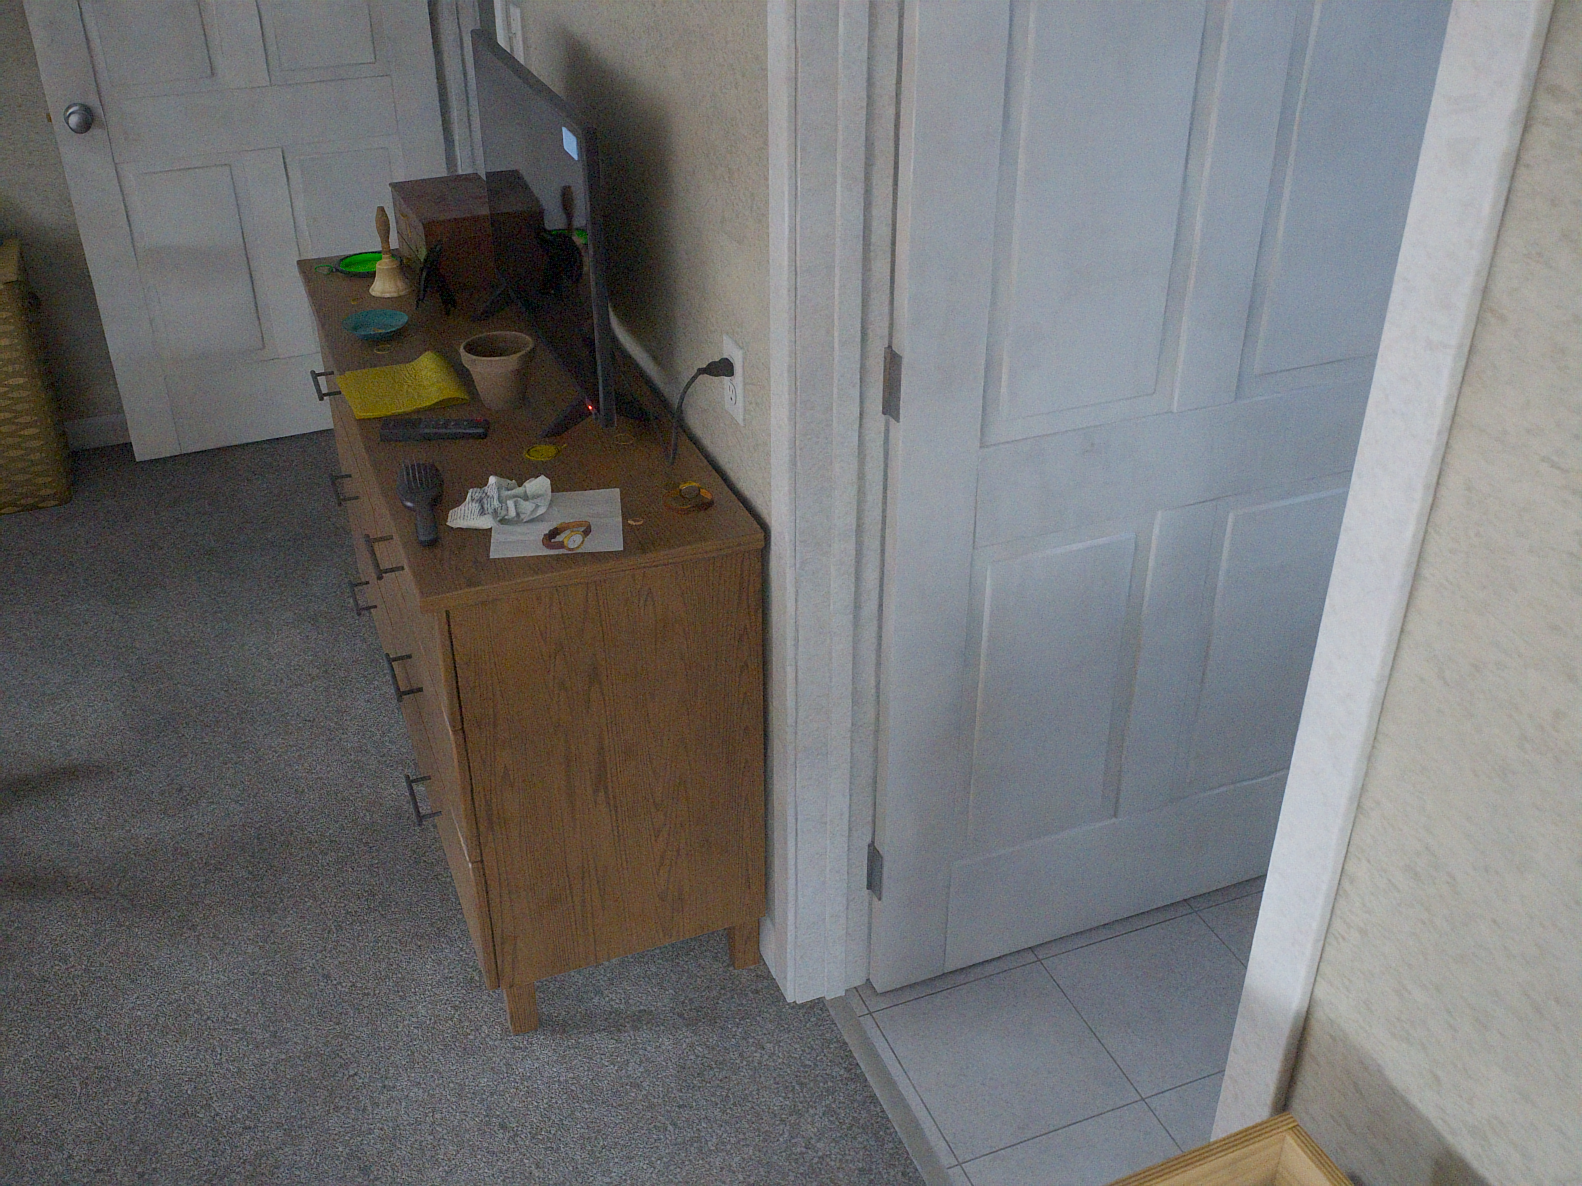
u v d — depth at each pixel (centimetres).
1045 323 189.1
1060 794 232.7
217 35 363.8
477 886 215.1
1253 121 186.0
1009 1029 234.0
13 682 316.0
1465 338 82.9
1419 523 88.8
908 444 189.7
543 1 267.0
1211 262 194.0
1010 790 228.0
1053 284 186.7
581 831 217.2
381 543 251.9
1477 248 80.2
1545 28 74.6
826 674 207.9
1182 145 184.1
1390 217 202.1
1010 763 225.1
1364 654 94.7
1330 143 192.4
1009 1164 212.5
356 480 280.8
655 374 245.0
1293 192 193.9
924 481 193.4
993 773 224.8
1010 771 226.0
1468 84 78.5
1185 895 256.7
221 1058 229.1
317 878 263.8
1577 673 81.0
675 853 226.1
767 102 175.6
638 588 200.9
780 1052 230.1
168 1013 236.9
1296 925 107.1
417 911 256.7
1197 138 185.1
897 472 191.8
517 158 239.2
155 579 352.5
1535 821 85.9
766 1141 216.0
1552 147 76.1
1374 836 99.4
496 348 238.7
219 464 404.8
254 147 378.4
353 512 309.3
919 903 232.0
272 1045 231.3
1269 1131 97.6
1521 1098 91.2
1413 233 84.1
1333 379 213.2
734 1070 227.1
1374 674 94.3
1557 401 78.8
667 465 219.7
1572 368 77.5
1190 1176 95.7
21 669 320.2
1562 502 79.8
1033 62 171.1
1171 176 185.6
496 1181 210.2
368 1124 218.6
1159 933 252.0
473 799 208.0
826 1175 211.0
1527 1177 92.1
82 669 320.2
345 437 286.7
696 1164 212.6
